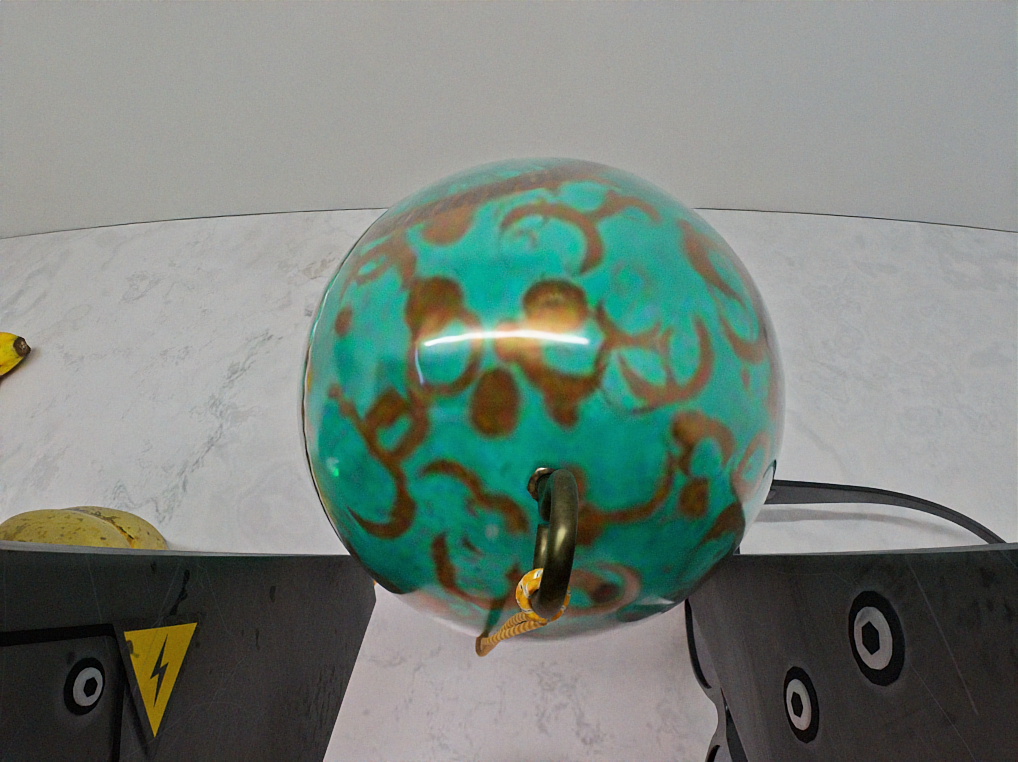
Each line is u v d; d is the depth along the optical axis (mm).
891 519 218
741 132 310
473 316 53
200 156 361
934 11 233
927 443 238
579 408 51
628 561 56
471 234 57
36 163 369
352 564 85
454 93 312
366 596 93
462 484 53
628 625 66
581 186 61
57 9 271
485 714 188
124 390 300
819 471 235
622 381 52
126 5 271
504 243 55
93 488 259
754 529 222
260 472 258
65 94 320
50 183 385
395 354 55
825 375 267
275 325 322
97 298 359
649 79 293
